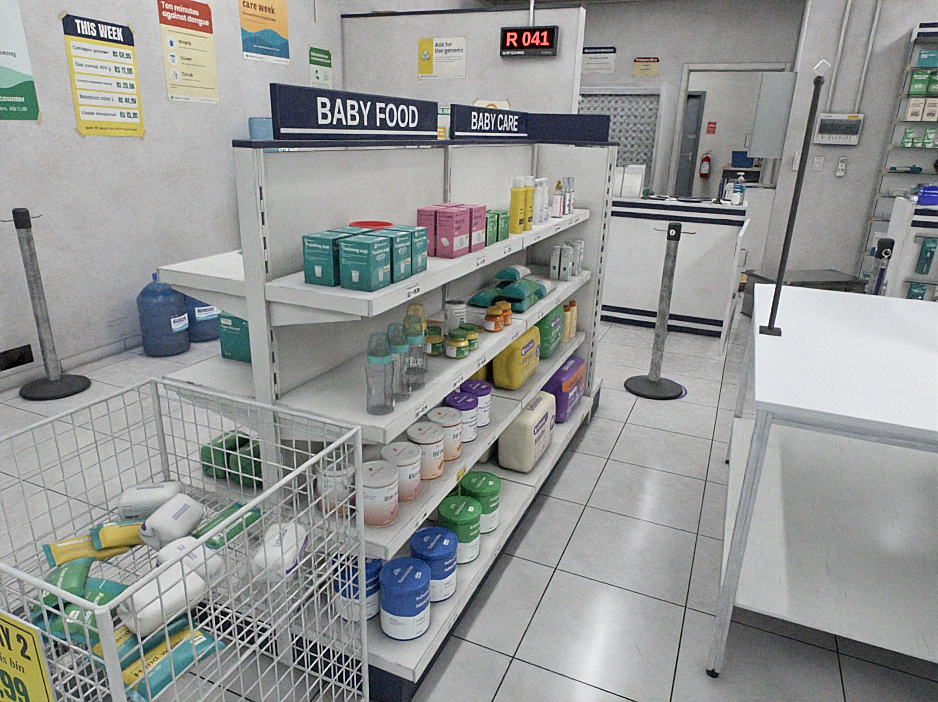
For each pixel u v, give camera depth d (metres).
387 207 1.738
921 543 1.867
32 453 2.662
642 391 3.438
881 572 1.735
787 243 1.795
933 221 3.787
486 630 1.795
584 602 1.914
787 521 1.954
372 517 1.446
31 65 3.131
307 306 1.285
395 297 1.301
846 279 4.835
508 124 2.471
